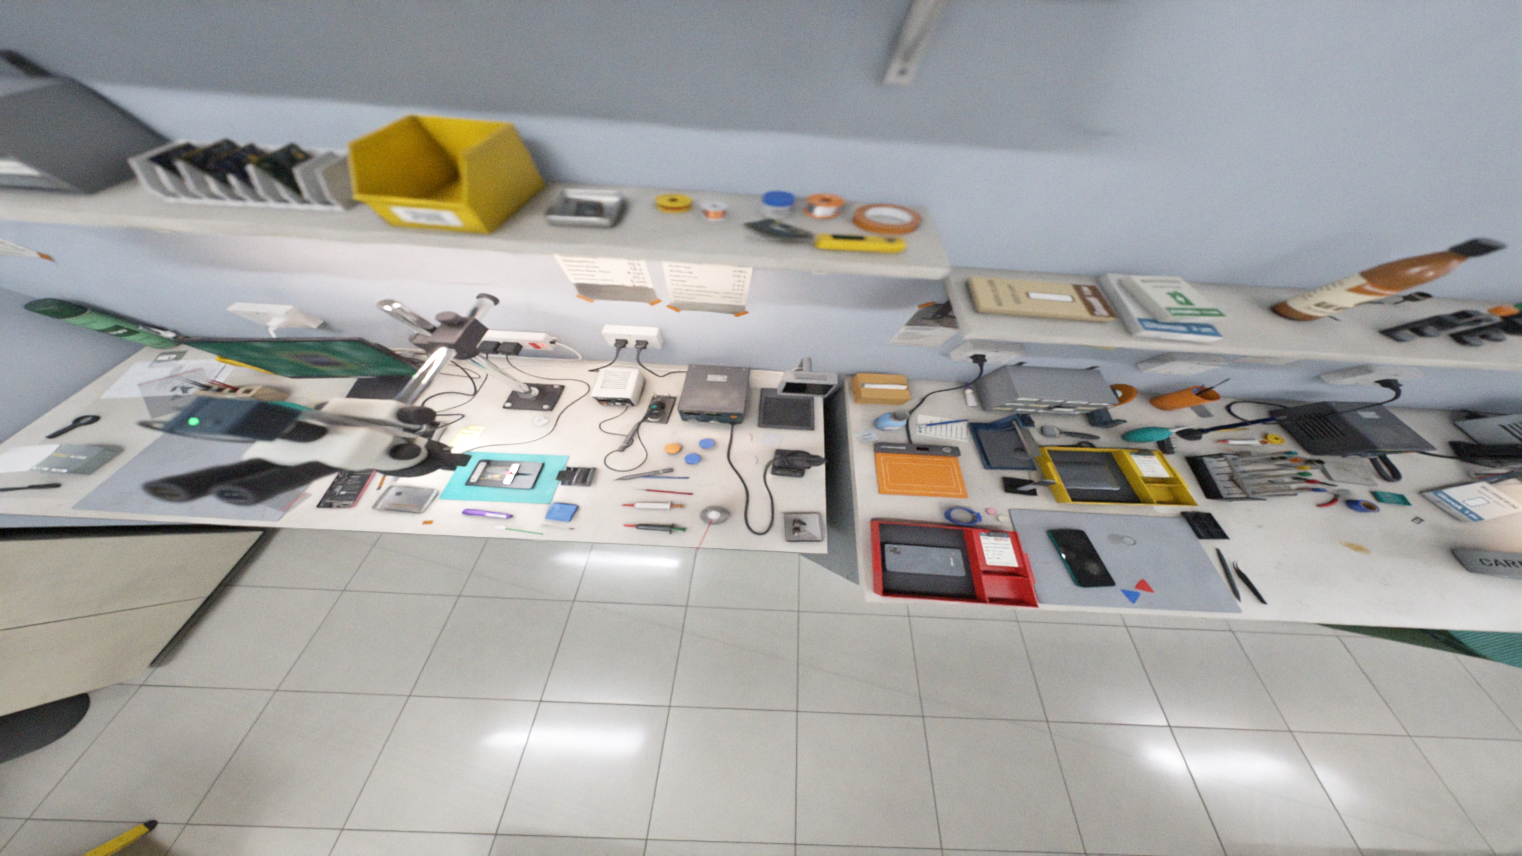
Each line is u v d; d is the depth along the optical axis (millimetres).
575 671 1149
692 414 803
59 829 916
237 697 1076
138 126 395
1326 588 719
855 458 836
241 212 368
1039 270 555
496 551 1342
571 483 764
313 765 1002
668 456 816
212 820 937
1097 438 885
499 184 363
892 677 1180
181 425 334
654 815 979
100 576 952
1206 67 306
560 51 317
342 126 391
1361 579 732
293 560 1292
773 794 1013
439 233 363
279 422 373
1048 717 1140
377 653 1151
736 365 966
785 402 905
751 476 798
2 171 348
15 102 329
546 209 400
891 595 650
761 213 417
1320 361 788
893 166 405
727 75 328
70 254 636
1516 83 306
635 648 1192
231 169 351
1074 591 690
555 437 830
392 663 1139
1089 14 278
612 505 746
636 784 1011
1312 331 502
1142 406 970
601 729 1074
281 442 418
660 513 741
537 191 420
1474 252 390
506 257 587
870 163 402
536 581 1291
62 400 842
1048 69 313
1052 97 333
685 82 335
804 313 704
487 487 752
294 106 373
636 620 1237
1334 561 751
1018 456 795
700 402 789
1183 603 687
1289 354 483
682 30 299
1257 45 291
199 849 909
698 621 1245
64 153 356
